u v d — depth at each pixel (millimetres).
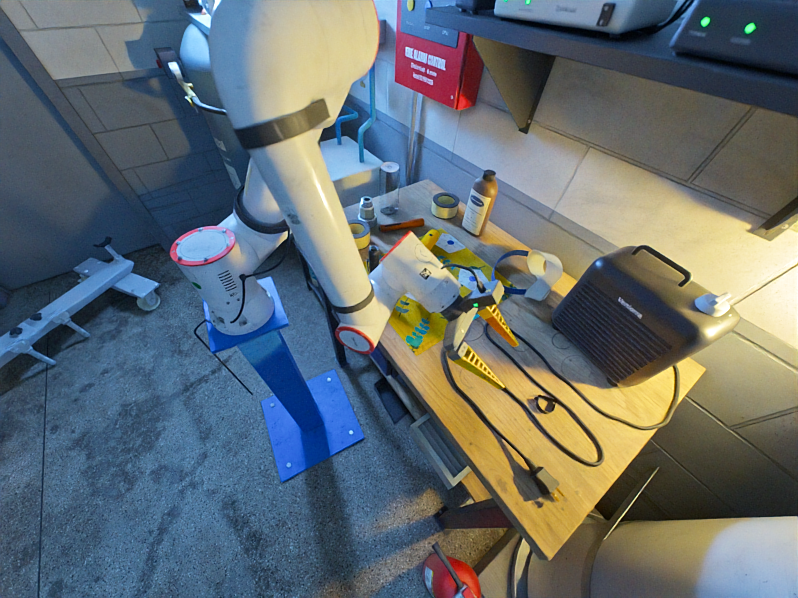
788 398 560
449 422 565
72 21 1293
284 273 2063
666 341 484
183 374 1573
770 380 570
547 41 394
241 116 278
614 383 615
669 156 551
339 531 1170
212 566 1097
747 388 605
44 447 1336
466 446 538
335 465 1317
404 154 1201
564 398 600
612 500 1077
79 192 1777
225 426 1411
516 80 625
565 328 660
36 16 1235
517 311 740
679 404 731
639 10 341
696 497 801
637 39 378
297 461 1312
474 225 896
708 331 448
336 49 307
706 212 542
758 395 595
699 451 741
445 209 950
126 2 1340
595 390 612
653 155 569
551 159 730
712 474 739
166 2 1405
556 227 796
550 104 678
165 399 1486
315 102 316
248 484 1264
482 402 591
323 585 1071
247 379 1563
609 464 525
